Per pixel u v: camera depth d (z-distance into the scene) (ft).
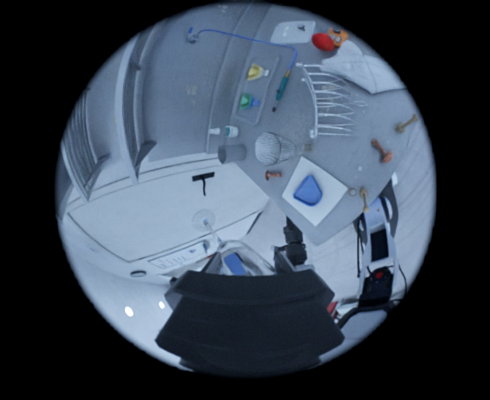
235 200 3.627
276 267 0.358
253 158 1.439
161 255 3.113
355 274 2.292
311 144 0.819
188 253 4.257
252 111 1.196
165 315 3.001
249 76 0.955
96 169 0.519
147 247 2.376
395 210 1.062
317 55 0.353
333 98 0.505
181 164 1.674
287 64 0.614
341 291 2.693
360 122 0.430
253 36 0.553
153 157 1.290
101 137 0.508
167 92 0.825
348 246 2.702
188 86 0.926
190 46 0.459
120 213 1.303
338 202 0.747
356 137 0.501
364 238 1.881
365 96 0.292
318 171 0.818
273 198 1.347
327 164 0.759
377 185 0.447
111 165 0.833
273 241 6.045
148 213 1.821
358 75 0.210
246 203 4.269
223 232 4.941
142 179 1.329
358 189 0.587
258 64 0.826
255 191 4.038
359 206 0.595
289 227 1.370
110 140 0.652
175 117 1.138
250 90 1.093
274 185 1.284
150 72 0.474
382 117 0.259
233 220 4.658
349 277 2.504
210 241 4.811
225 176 2.604
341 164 0.663
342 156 0.639
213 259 0.335
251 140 1.374
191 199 2.412
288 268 0.267
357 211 0.613
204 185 2.102
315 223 0.939
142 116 0.822
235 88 1.232
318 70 0.456
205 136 1.632
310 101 0.671
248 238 8.290
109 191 0.940
